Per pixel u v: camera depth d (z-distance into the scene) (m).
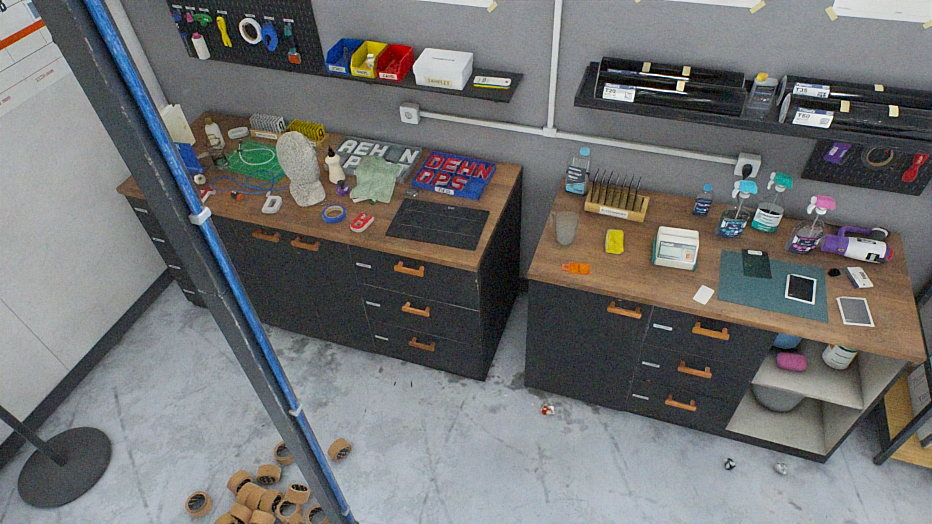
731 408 2.603
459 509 2.625
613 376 2.716
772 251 2.406
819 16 2.002
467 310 2.642
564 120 2.594
